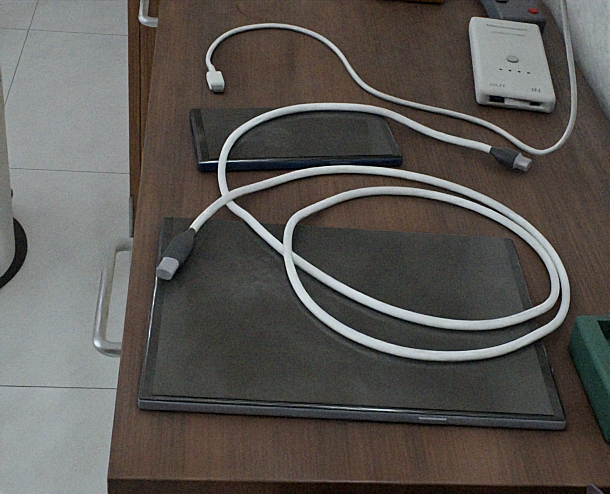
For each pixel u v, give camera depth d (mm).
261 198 745
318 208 732
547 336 657
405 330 634
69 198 2113
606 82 923
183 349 603
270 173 771
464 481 559
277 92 865
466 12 1020
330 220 732
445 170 796
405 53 941
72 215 2070
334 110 831
